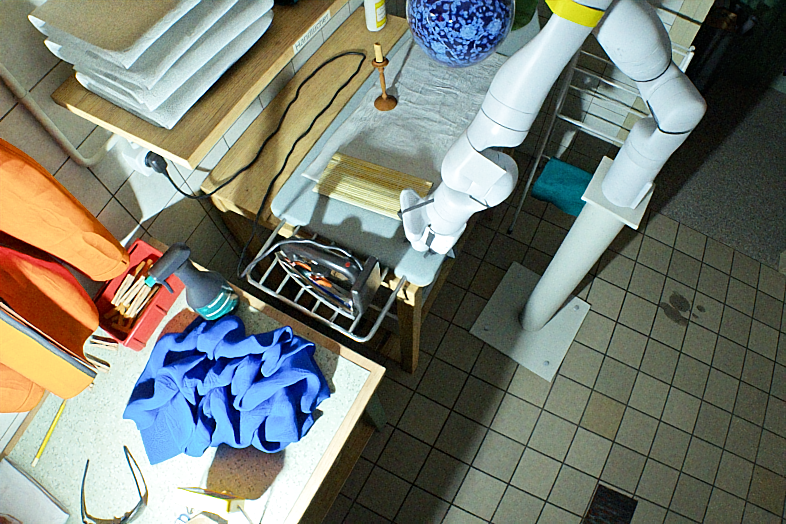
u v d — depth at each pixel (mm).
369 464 1612
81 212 684
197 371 867
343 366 896
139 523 763
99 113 632
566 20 469
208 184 1127
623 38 565
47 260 700
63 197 628
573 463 1578
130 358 910
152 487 794
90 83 633
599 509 1493
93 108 638
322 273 920
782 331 1742
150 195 993
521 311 1783
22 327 591
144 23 489
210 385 824
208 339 866
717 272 1882
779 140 2211
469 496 1548
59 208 625
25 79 612
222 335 882
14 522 740
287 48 668
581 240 1160
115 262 833
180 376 821
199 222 1201
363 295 870
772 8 1973
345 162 1096
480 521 1507
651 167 855
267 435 804
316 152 1128
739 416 1601
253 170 1140
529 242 1981
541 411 1670
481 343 1797
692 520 1447
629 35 560
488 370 1749
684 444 1574
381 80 1113
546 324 1806
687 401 1647
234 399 840
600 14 475
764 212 2009
